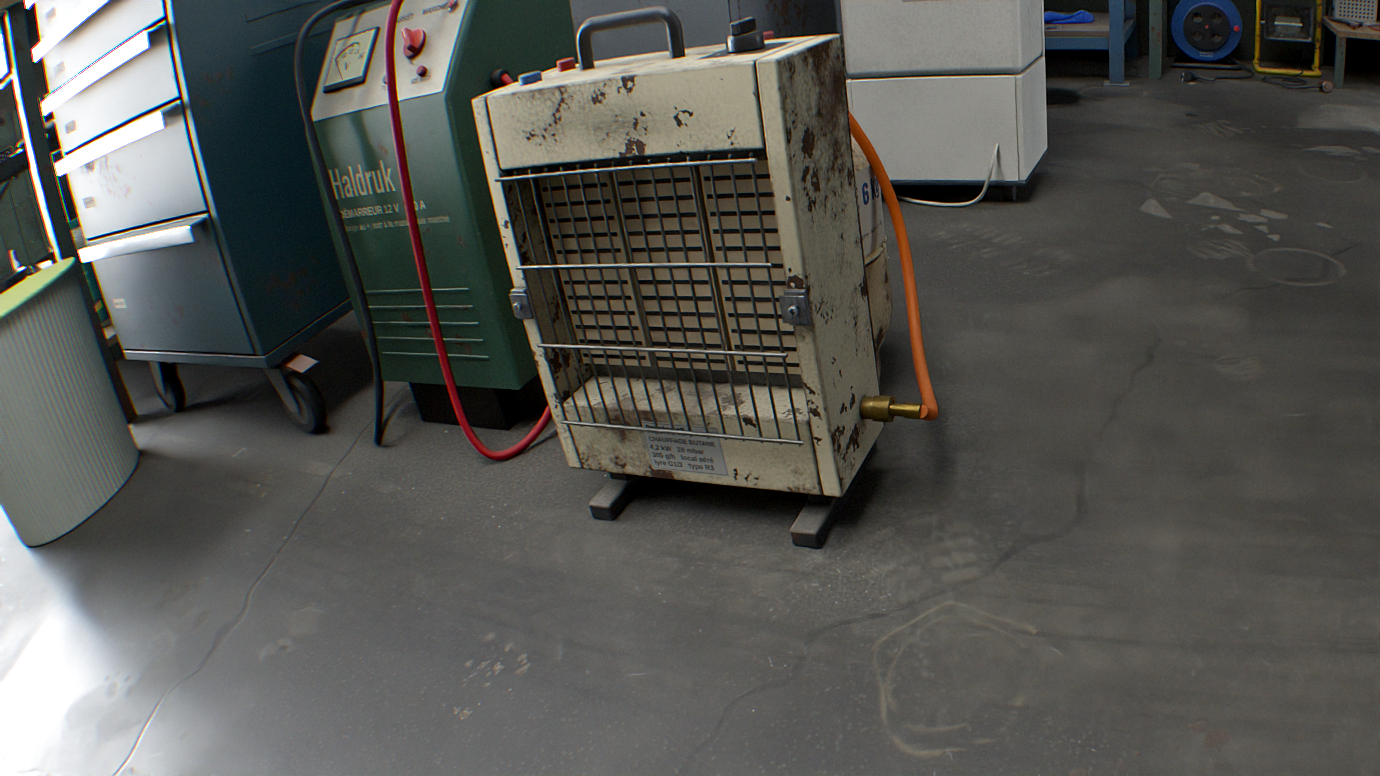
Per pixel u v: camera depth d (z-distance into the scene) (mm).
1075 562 799
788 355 788
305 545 809
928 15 1496
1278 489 882
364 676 649
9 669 548
